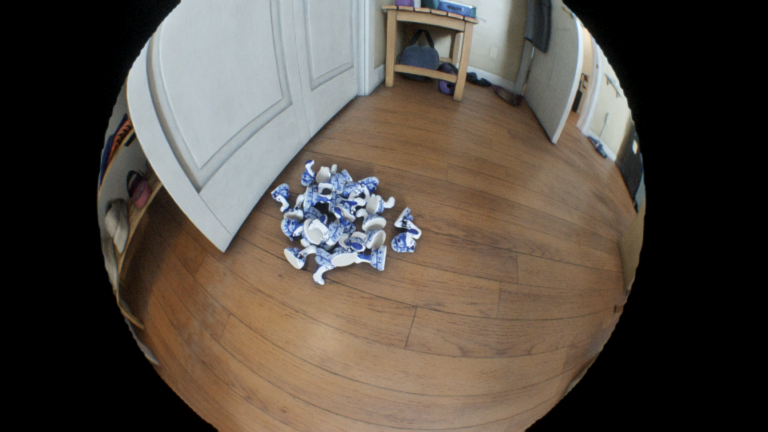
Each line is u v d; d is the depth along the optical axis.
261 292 0.325
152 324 0.176
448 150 0.615
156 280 0.274
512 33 0.888
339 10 0.467
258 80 0.332
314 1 0.342
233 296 0.310
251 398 0.170
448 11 0.561
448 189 0.503
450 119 0.765
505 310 0.295
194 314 0.258
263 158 0.436
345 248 0.351
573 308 0.246
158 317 0.205
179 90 0.162
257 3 0.199
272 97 0.398
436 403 0.191
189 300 0.276
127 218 0.205
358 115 0.755
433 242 0.406
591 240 0.363
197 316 0.258
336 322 0.302
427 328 0.293
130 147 0.297
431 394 0.206
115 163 0.201
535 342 0.229
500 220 0.438
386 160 0.572
